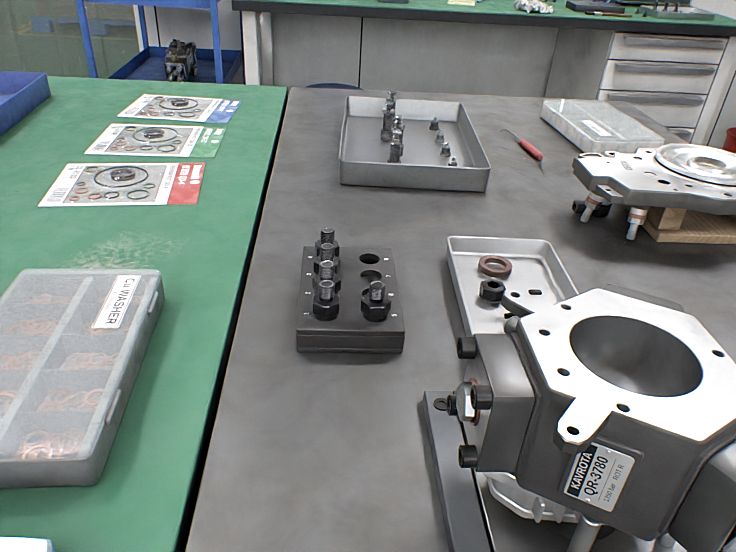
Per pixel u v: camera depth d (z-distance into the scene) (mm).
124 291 494
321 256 534
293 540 347
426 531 357
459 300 553
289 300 553
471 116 1072
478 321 539
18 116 912
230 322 528
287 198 739
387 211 723
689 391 309
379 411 439
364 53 2912
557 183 828
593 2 2380
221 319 522
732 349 527
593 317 332
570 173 863
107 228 649
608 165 698
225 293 556
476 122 1043
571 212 750
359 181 779
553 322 324
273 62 2916
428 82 3004
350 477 387
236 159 837
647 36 2273
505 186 809
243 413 430
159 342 491
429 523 362
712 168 686
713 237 692
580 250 667
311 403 442
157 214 683
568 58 2699
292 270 597
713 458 259
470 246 638
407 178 776
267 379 461
